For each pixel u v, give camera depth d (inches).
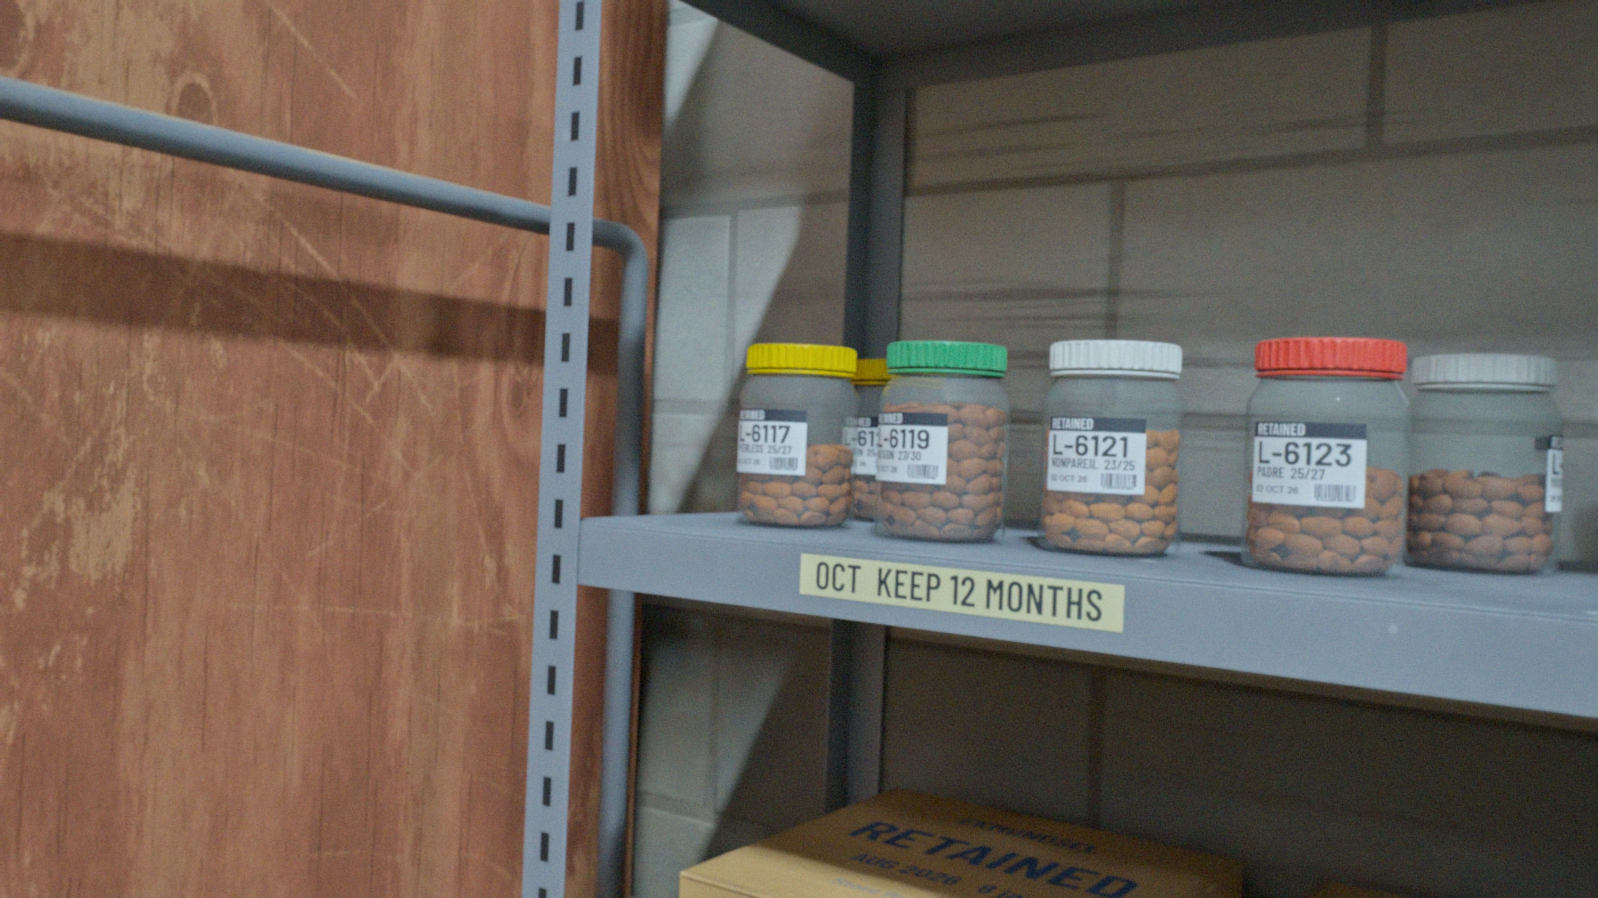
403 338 41.72
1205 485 42.09
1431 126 38.64
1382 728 38.91
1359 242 39.64
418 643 42.57
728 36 53.70
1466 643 22.85
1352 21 39.59
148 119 32.19
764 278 52.23
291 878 38.93
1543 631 22.19
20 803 32.50
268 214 37.65
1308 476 27.42
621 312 47.45
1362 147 39.72
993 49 46.39
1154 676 42.90
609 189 49.39
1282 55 41.06
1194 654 25.53
